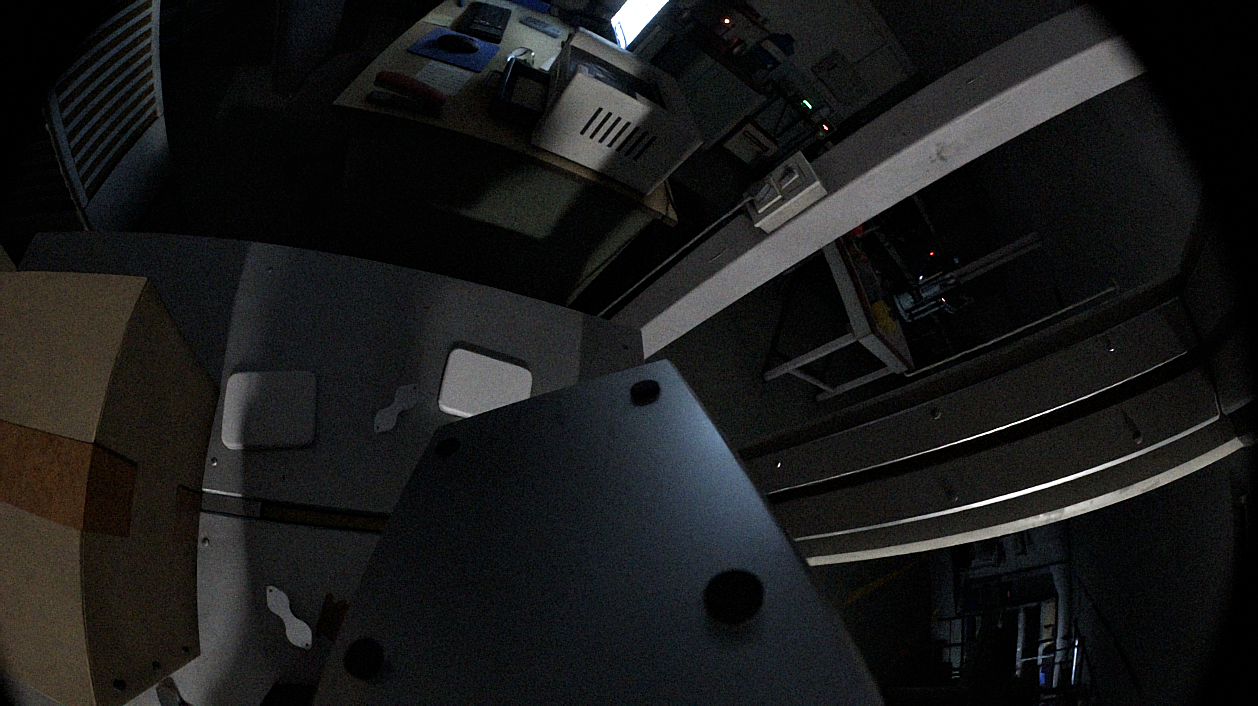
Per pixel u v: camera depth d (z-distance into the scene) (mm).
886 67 1992
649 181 720
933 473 158
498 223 814
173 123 639
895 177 414
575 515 56
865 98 2423
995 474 128
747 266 665
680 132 598
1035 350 117
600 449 70
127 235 202
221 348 287
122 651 89
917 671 2731
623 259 1093
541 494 63
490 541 56
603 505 56
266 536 281
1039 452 108
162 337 156
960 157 334
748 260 648
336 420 351
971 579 5040
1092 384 83
